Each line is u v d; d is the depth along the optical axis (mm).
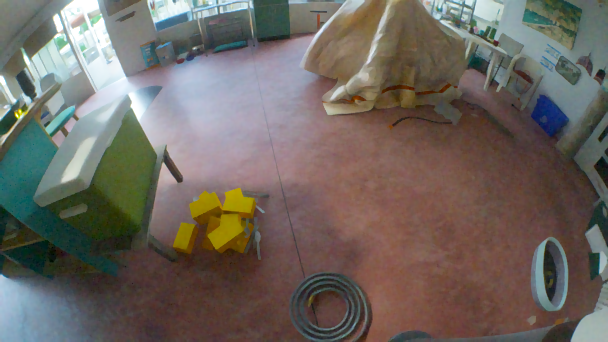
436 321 740
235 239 882
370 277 898
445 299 796
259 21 2670
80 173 416
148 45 2565
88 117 624
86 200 480
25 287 616
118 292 802
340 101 1692
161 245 828
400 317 776
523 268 805
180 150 1427
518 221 999
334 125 1533
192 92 1992
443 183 1205
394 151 1371
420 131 1513
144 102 2001
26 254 555
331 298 850
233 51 2785
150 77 2555
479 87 2260
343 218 1083
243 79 2076
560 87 1372
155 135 1571
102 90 2739
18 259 470
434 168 1281
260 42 3003
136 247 691
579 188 1134
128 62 2668
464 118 1682
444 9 2755
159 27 2511
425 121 1600
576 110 1206
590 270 579
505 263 849
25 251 552
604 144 813
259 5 2446
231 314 804
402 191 1175
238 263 948
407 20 1222
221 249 856
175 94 2016
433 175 1245
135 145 772
